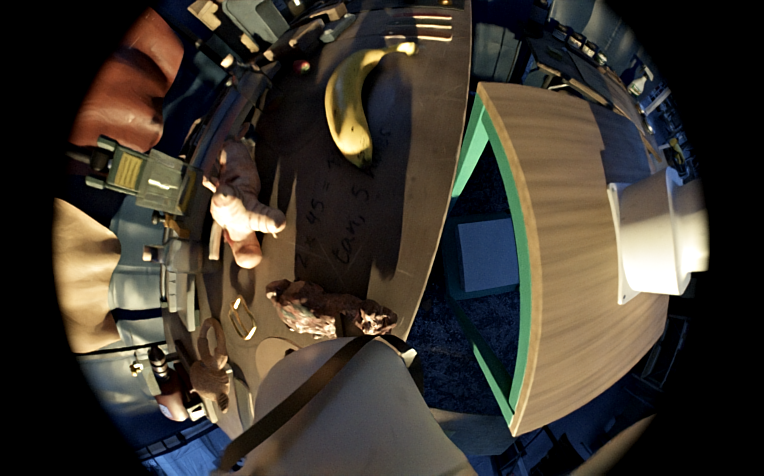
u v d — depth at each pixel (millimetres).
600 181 92
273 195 159
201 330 153
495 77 754
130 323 156
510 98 123
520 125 120
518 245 143
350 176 141
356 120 118
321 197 145
